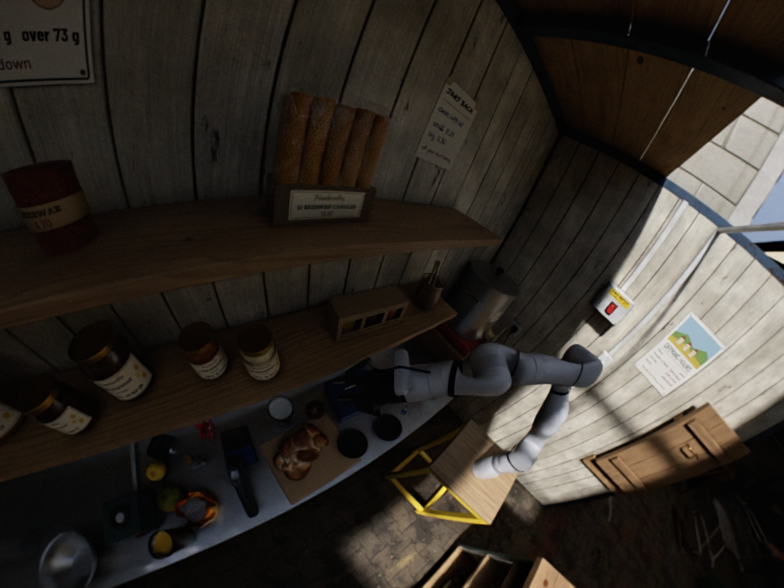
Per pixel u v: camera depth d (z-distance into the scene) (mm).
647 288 624
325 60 196
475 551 658
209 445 422
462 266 1023
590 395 878
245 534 554
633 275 662
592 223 782
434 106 361
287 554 561
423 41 237
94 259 77
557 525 950
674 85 152
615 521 904
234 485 339
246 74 152
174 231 150
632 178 578
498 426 1409
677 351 514
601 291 792
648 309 628
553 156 834
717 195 328
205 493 308
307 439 557
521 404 1243
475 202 721
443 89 336
